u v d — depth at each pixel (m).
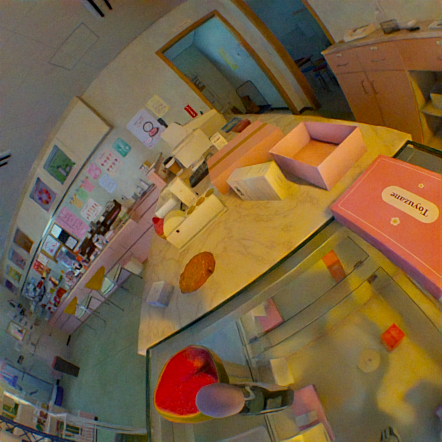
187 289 0.365
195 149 0.987
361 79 0.977
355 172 0.264
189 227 0.472
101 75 1.998
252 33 2.002
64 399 2.214
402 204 0.159
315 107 2.452
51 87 1.334
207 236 0.455
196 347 0.220
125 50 1.893
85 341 3.079
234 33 2.008
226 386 0.115
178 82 2.290
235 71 3.631
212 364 0.191
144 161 2.766
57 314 3.568
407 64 0.550
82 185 2.710
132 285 3.040
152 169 1.096
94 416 1.410
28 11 0.382
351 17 0.792
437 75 0.557
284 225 0.311
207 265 0.367
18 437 0.104
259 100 4.021
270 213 0.353
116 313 2.823
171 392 0.179
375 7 0.541
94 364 2.288
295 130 0.387
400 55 0.547
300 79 2.213
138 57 1.991
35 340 3.079
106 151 2.560
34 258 3.127
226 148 0.612
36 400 1.147
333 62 1.071
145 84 2.216
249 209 0.407
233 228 0.404
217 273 0.350
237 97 4.795
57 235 3.005
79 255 3.118
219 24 2.300
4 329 2.523
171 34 1.900
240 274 0.311
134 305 2.561
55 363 2.229
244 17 1.763
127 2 1.040
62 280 3.523
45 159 2.198
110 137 2.480
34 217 2.565
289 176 0.381
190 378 0.183
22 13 0.357
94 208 2.950
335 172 0.271
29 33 0.549
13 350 2.420
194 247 0.464
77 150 2.279
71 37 0.959
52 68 1.107
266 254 0.300
